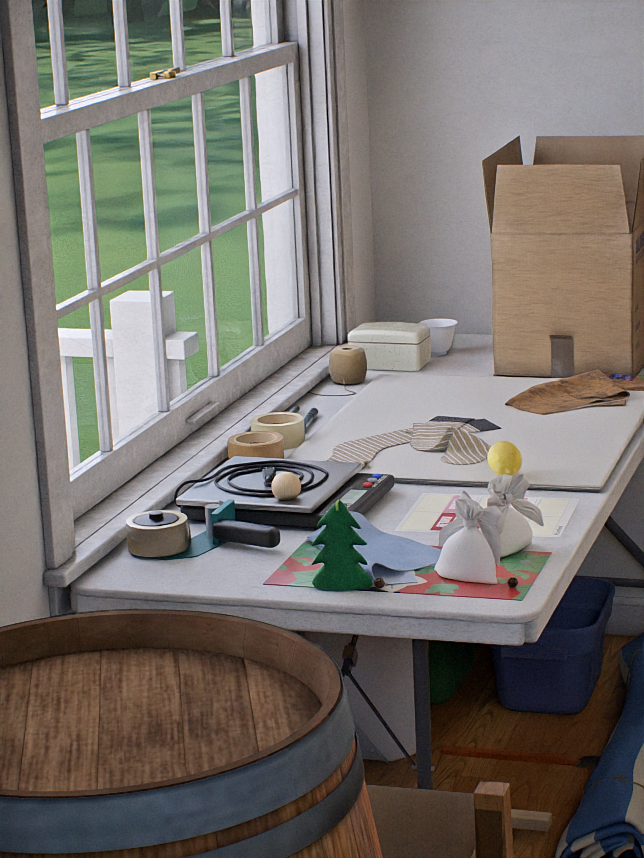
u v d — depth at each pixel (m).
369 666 4.327
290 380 4.430
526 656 4.507
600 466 3.777
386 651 4.325
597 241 4.346
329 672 2.343
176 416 3.958
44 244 3.208
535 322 4.430
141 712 2.350
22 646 2.528
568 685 4.555
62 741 2.282
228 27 4.267
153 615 2.554
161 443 3.891
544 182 4.327
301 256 4.650
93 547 3.394
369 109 4.895
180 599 3.248
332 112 4.600
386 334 4.578
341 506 3.207
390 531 3.503
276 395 4.309
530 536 3.365
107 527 3.494
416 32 4.814
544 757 4.355
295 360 4.604
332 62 4.586
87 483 3.575
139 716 2.339
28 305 3.185
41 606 3.289
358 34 4.802
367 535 3.469
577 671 4.545
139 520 3.438
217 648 2.530
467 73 4.804
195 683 2.426
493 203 4.442
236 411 4.197
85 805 2.058
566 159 4.731
